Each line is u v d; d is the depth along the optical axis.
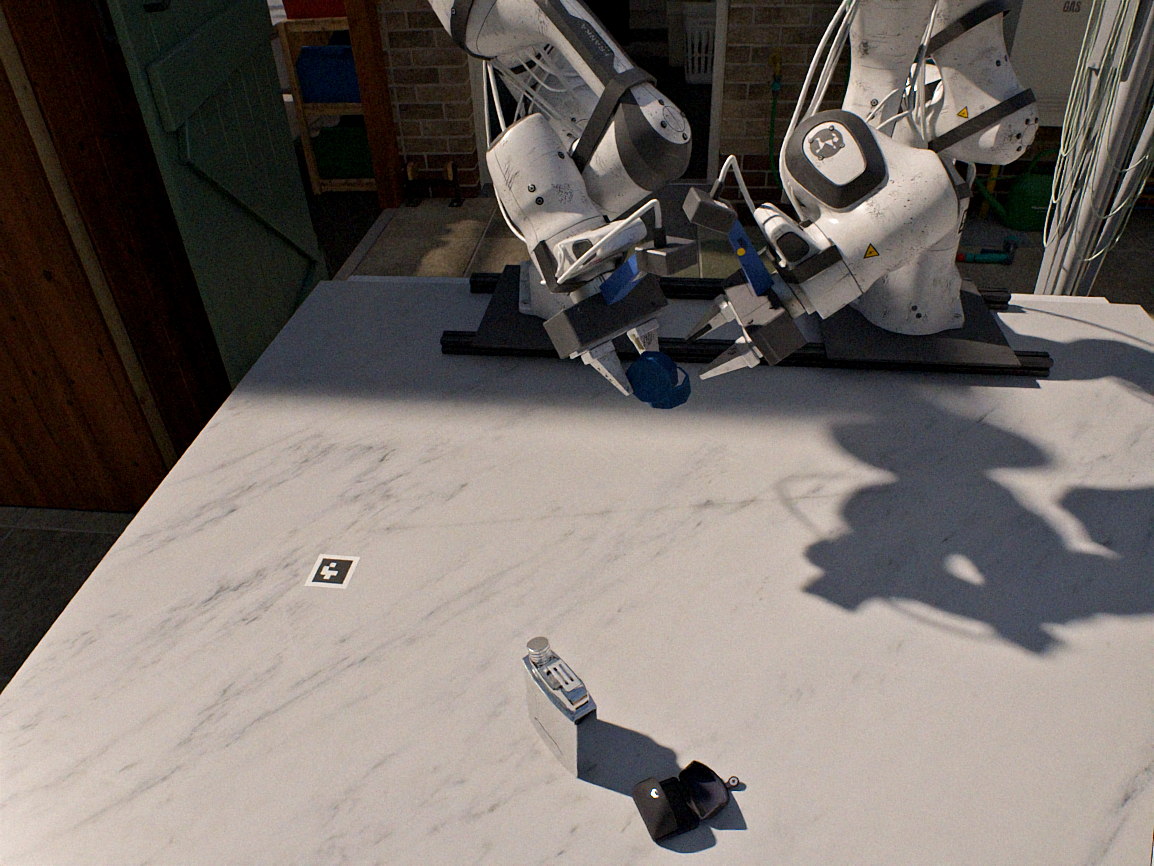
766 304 0.817
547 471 1.118
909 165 0.776
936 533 0.999
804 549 0.986
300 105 3.779
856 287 0.806
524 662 0.754
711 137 3.843
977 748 0.767
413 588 0.955
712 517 1.036
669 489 1.081
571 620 0.911
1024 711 0.796
